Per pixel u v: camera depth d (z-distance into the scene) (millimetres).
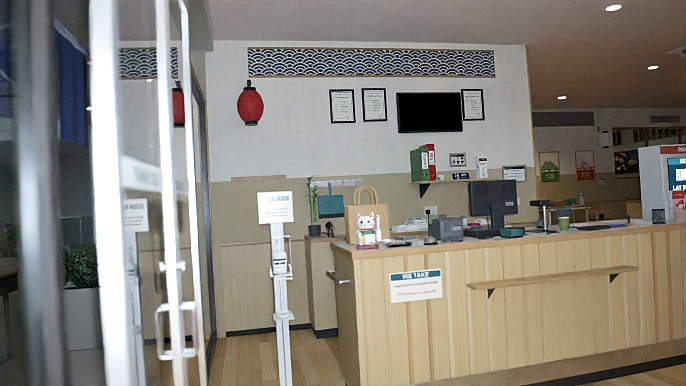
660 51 5537
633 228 2886
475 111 4970
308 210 4582
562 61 5849
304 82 4610
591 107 9495
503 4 3939
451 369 2611
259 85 4520
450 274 2637
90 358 3889
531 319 2734
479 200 2944
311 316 4337
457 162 4911
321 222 4605
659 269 2935
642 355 2877
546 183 9343
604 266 2848
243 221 4453
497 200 2970
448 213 4879
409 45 4845
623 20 4420
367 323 2520
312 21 4120
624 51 5493
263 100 4524
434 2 3839
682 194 3054
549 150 9380
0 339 3826
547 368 2734
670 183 3372
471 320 2643
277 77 4548
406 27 4398
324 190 4620
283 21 4079
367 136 4725
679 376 2818
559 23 4456
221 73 4450
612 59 5838
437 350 2608
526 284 2611
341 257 2850
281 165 4542
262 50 4527
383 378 2541
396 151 4782
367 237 2632
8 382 3356
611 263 2859
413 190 4807
